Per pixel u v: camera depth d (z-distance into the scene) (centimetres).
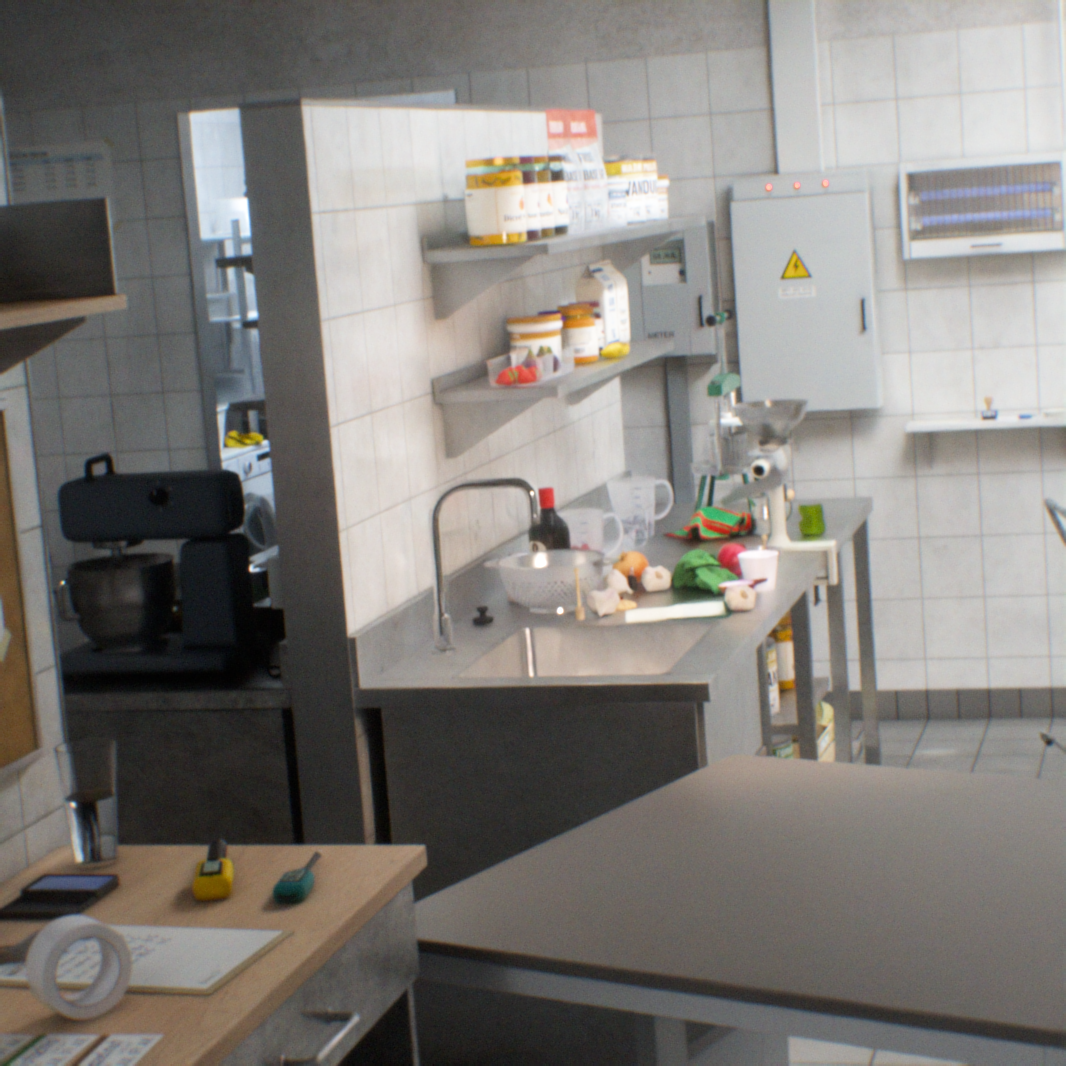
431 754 470.3
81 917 273.4
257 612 526.4
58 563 873.4
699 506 649.5
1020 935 332.4
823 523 616.4
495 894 370.2
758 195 774.1
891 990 314.4
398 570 497.2
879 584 797.7
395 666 485.7
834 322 774.2
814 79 771.6
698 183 792.4
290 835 476.8
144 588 493.1
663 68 789.5
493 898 368.2
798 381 780.1
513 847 468.9
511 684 459.8
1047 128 761.4
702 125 789.1
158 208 842.2
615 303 614.7
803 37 770.4
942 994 311.5
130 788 484.3
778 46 772.9
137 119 839.1
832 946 333.8
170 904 313.4
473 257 516.3
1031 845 374.7
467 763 468.6
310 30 818.1
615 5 790.3
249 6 822.3
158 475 493.8
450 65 807.6
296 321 458.4
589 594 525.5
